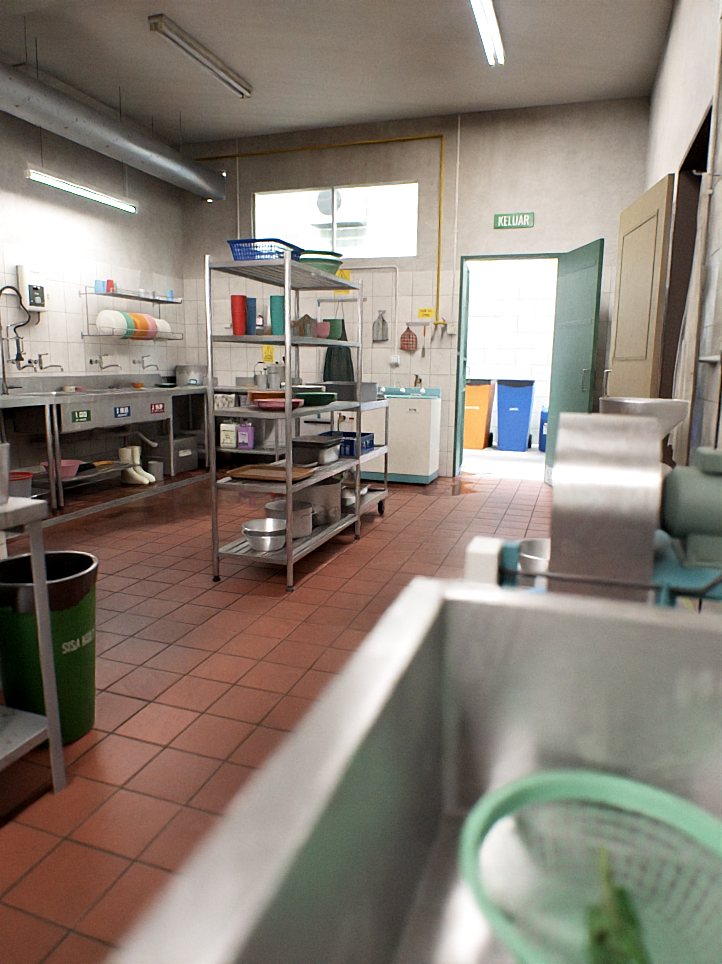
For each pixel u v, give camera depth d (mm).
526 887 671
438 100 5509
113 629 2674
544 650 728
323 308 6538
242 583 3261
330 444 3762
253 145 6475
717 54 2211
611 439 1156
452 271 6065
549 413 5931
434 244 6074
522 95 5365
